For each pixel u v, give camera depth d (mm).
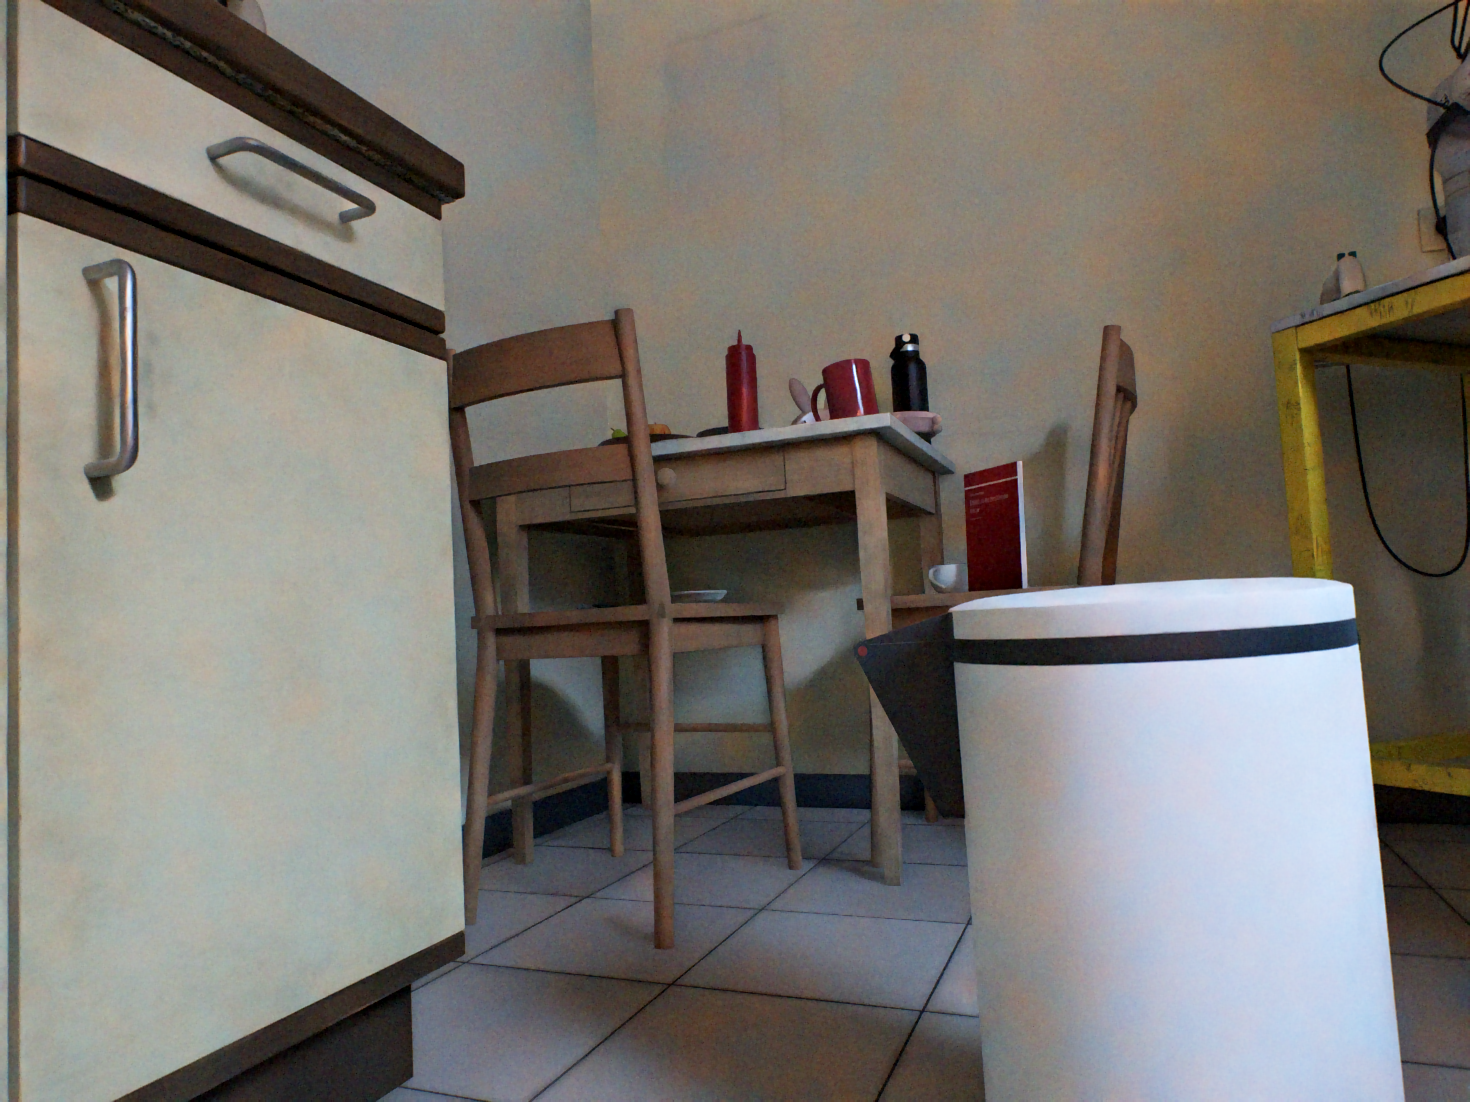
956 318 2089
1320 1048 532
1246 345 1870
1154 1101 543
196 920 656
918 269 2125
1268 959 532
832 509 1804
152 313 658
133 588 631
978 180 2083
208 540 686
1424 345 1432
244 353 726
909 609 1631
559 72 2315
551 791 2064
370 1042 881
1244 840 536
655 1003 1080
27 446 577
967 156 2094
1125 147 1971
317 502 781
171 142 681
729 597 2266
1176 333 1919
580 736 2187
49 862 571
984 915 641
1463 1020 933
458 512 1844
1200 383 1899
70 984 577
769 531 2235
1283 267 1852
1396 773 1205
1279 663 545
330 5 1629
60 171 606
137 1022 613
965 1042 942
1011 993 612
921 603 1591
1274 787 539
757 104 2292
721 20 2338
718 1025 1012
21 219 583
